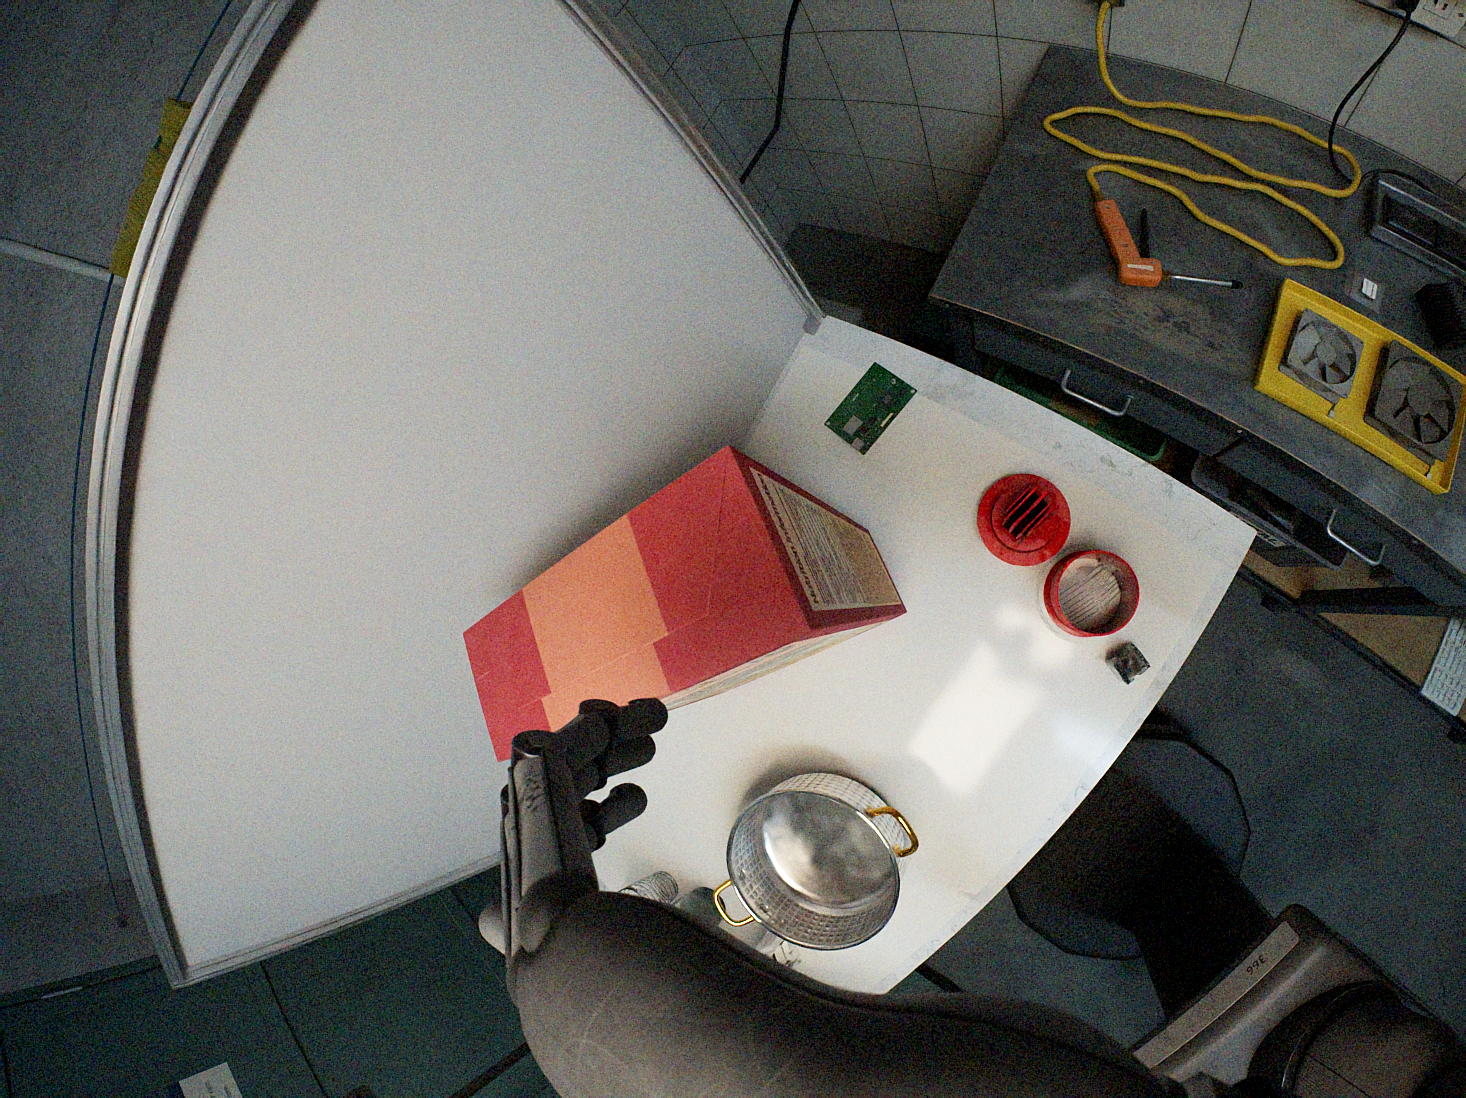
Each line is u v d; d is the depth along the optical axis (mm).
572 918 66
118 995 476
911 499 636
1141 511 498
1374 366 330
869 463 666
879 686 642
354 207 237
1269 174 371
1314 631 833
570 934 64
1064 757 522
